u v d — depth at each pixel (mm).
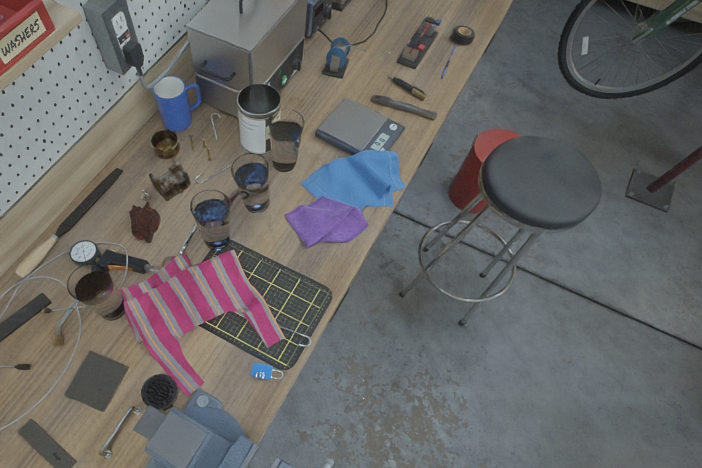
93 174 939
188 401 754
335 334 1782
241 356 786
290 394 1684
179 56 938
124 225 899
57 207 893
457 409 1658
